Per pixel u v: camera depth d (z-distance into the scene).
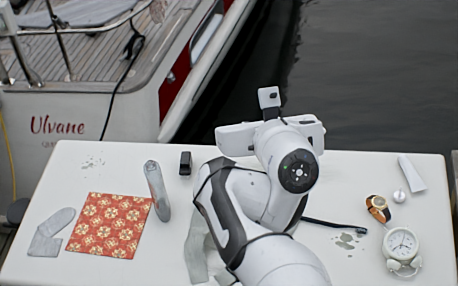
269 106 1.119
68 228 1.675
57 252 1.616
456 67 4.515
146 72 3.078
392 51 4.714
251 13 5.250
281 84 4.557
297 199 0.986
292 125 1.088
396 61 4.625
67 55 3.028
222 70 4.738
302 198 1.019
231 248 0.852
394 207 1.619
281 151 0.968
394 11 5.092
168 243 1.610
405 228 1.507
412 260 1.482
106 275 1.555
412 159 1.731
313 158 0.967
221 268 1.540
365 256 1.522
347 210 1.629
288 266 0.788
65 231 1.668
